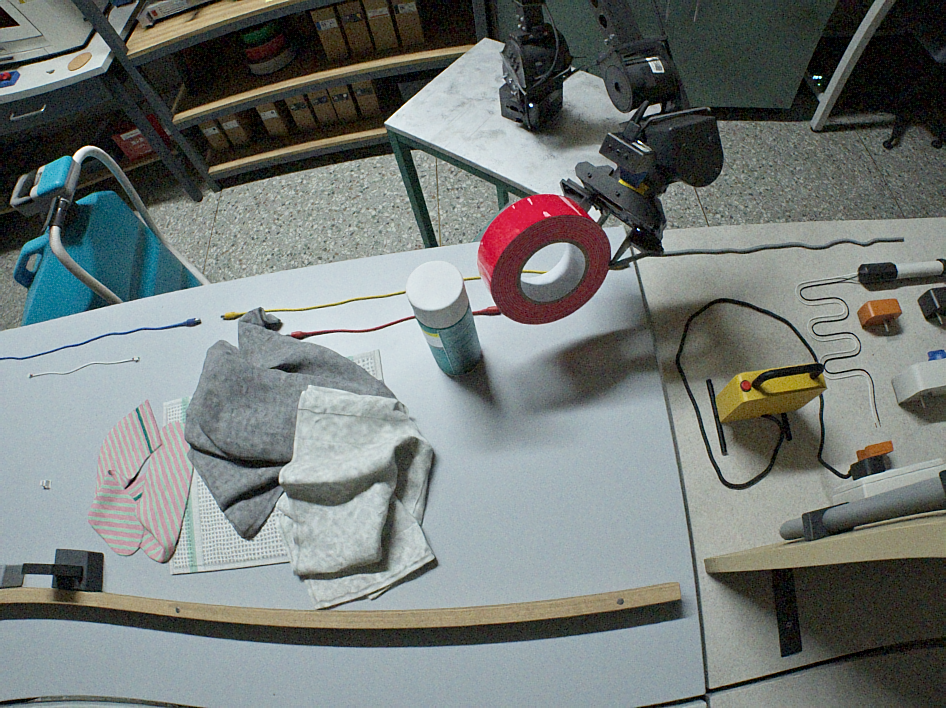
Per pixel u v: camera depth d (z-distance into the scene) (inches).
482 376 27.42
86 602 22.69
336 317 29.71
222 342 29.16
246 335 28.61
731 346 27.43
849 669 19.94
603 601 21.09
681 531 23.30
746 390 21.63
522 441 25.88
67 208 38.77
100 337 31.34
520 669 21.60
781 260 29.18
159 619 23.63
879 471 18.26
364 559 23.11
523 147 35.21
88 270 43.44
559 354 27.46
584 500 24.43
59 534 25.99
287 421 25.49
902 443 23.92
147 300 32.03
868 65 77.04
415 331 28.83
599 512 24.13
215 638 23.11
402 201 71.63
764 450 25.01
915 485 10.17
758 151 69.83
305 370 27.64
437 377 27.65
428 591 23.46
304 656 22.57
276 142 73.40
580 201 23.57
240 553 24.76
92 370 30.41
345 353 28.75
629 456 25.01
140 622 23.59
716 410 25.85
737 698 20.29
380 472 23.47
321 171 75.90
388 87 75.41
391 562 23.76
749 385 21.59
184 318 31.01
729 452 25.22
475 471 25.53
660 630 21.59
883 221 29.61
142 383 29.51
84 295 44.25
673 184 68.47
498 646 22.14
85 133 78.60
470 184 71.57
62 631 23.58
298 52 63.96
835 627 20.85
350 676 22.05
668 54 20.13
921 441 23.77
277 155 72.33
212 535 25.25
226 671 22.37
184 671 22.41
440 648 22.33
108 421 28.73
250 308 30.65
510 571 23.49
